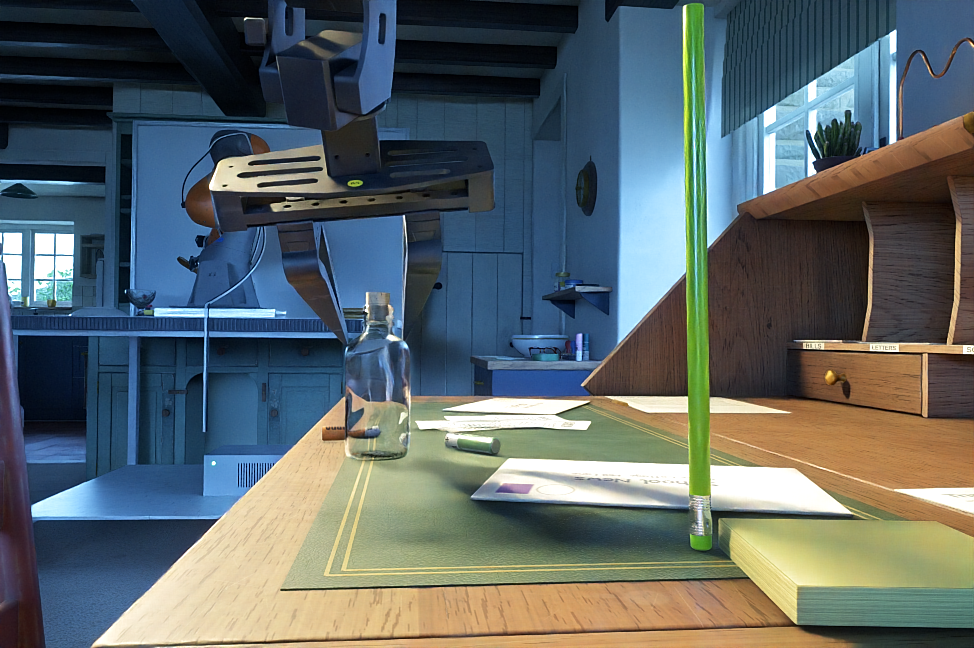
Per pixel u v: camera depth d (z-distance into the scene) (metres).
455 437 0.512
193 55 3.328
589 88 3.084
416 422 0.679
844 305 1.050
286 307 3.760
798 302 1.044
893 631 0.201
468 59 3.727
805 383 0.989
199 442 4.130
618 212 2.656
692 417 0.272
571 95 3.422
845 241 1.051
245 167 0.429
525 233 4.449
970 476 0.432
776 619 0.209
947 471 0.448
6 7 3.373
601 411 0.791
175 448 3.800
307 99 0.372
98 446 3.763
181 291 3.727
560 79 3.603
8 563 0.676
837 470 0.448
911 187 0.819
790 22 2.167
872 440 0.584
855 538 0.250
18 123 4.909
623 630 0.202
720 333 1.032
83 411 7.497
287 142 3.771
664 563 0.259
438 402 0.887
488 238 4.428
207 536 0.292
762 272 1.039
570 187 3.422
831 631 0.201
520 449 0.520
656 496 0.357
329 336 2.637
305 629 0.200
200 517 2.636
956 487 0.399
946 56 1.040
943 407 0.759
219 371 3.826
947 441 0.582
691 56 0.272
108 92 4.447
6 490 0.678
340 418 0.714
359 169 0.416
